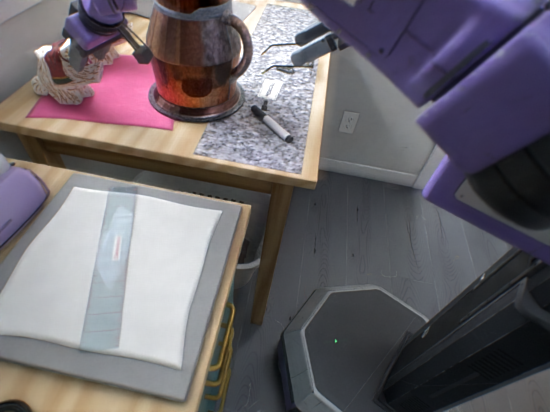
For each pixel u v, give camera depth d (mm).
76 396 432
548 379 1237
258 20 1142
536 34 178
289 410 1103
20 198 570
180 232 596
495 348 549
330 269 1466
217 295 539
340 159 1812
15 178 568
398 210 1728
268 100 806
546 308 469
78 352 455
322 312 1066
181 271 547
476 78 201
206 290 530
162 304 508
